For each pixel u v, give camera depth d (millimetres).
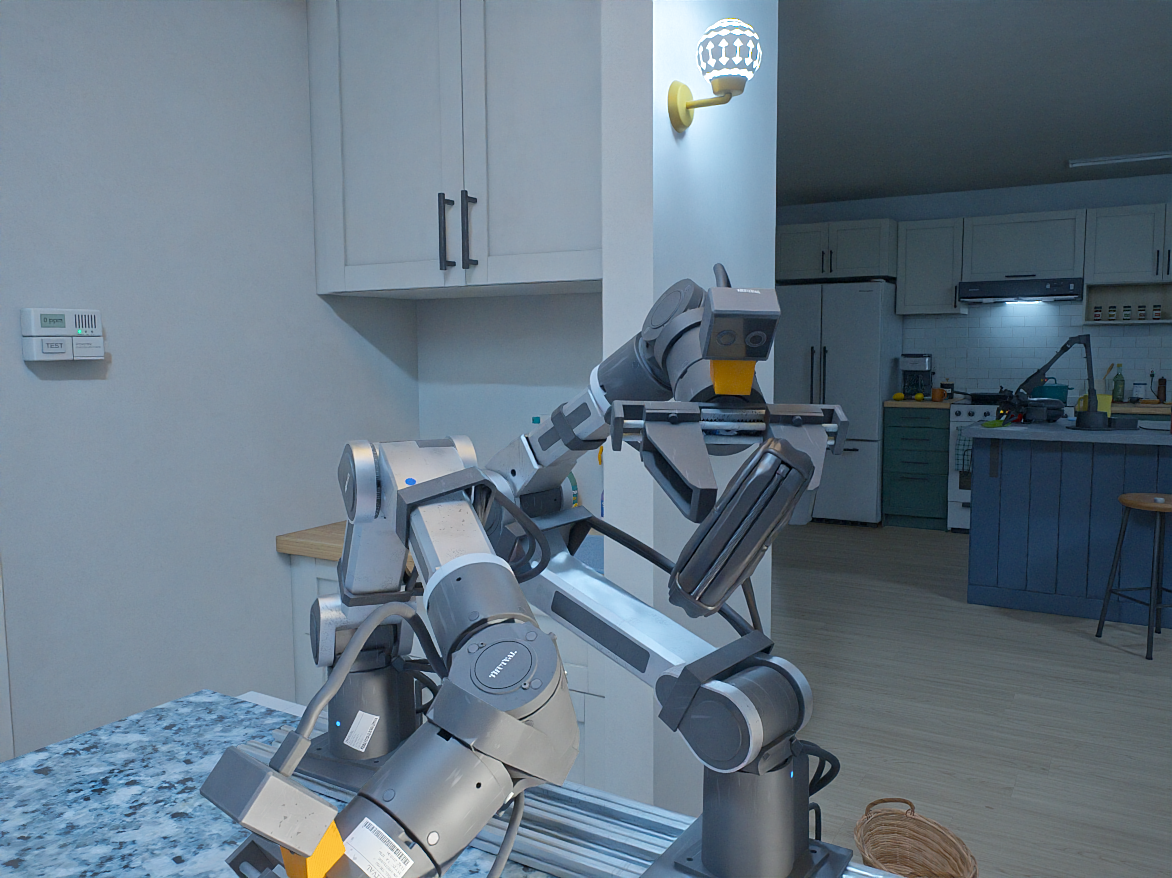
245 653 2102
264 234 2098
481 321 2439
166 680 1931
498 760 464
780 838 694
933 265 6721
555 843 771
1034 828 2570
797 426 584
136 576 1863
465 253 1920
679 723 701
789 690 712
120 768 958
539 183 1874
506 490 818
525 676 479
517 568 797
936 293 6727
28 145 1648
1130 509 4111
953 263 6644
